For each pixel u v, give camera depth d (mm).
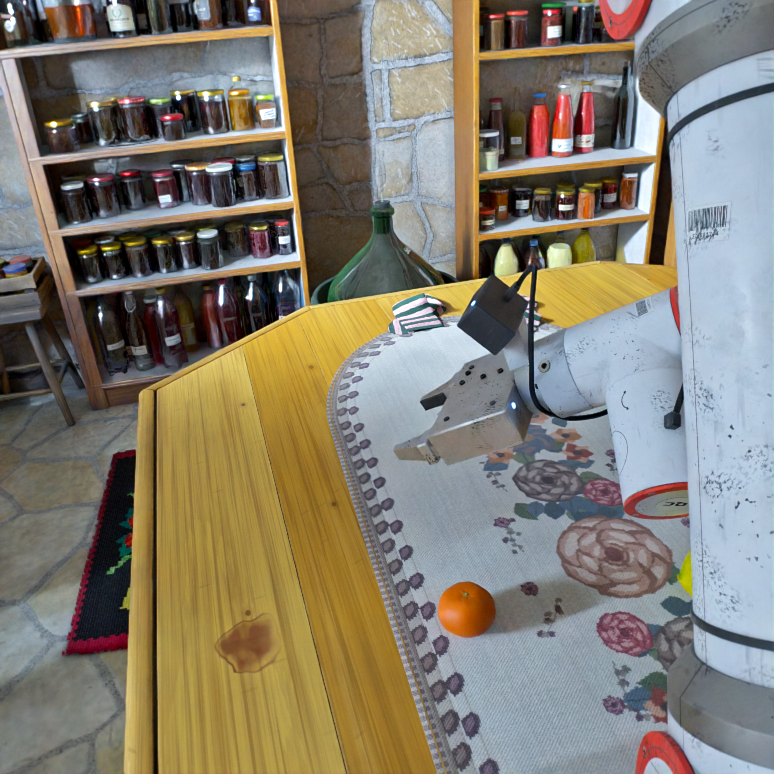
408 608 681
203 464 912
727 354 278
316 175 2617
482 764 539
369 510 812
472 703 587
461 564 729
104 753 1387
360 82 2504
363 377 1088
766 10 258
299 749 560
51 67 2262
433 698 593
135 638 669
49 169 2399
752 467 269
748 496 270
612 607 667
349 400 1030
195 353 2712
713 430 285
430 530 777
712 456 285
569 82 2668
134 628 681
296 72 2439
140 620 687
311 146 2566
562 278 1400
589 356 626
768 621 264
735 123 274
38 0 2096
